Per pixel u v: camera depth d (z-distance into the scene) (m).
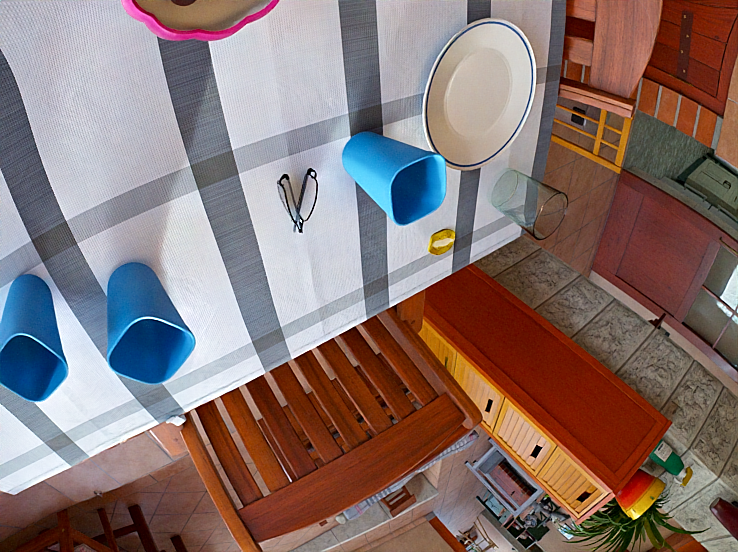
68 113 0.251
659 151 3.161
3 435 0.325
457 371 1.741
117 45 0.248
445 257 0.635
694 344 2.678
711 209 3.021
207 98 0.318
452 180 0.550
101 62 0.247
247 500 0.660
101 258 0.331
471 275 1.965
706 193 3.656
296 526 0.637
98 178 0.295
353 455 0.737
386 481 0.711
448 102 0.464
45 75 0.219
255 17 0.252
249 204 0.397
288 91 0.357
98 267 0.333
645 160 3.029
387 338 0.918
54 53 0.215
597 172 2.561
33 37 0.198
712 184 3.718
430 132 0.463
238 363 0.501
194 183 0.352
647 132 2.789
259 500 0.659
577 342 1.707
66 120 0.252
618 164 1.313
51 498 1.314
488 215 0.642
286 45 0.331
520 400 1.447
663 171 3.490
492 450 4.380
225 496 0.643
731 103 0.812
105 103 0.268
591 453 1.253
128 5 0.197
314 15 0.329
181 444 0.729
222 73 0.314
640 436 1.270
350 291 0.551
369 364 0.872
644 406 1.356
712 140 0.954
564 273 2.025
